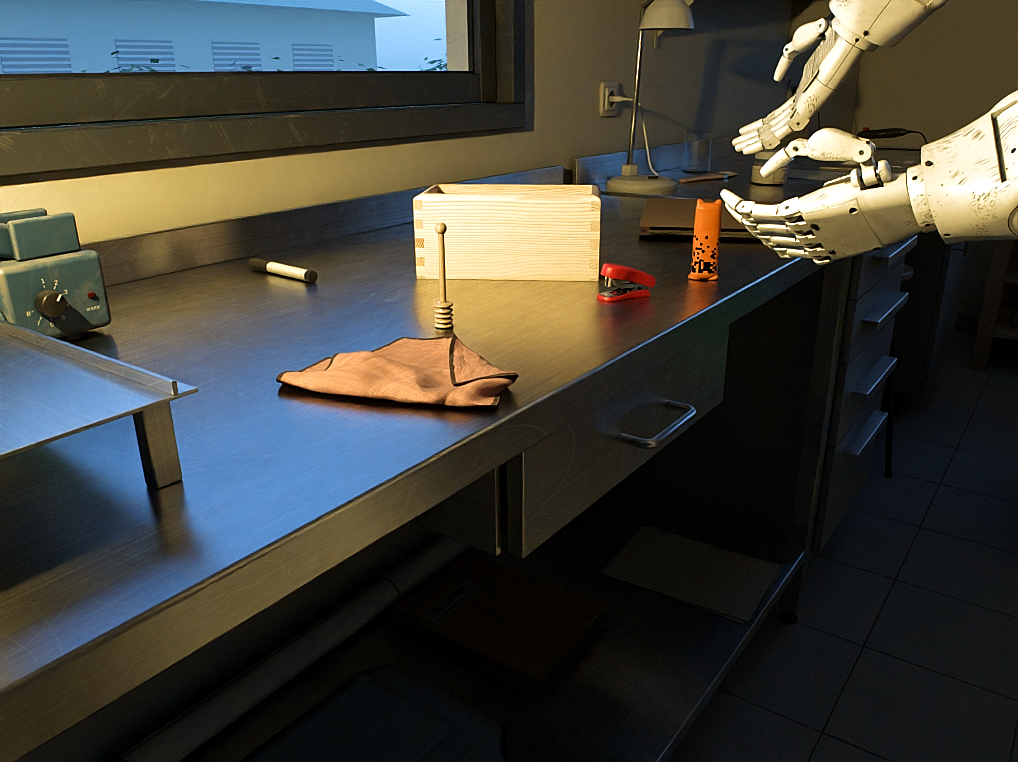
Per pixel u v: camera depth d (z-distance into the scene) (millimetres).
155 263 1098
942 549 2082
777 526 1892
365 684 1324
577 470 765
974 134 595
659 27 1729
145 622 403
